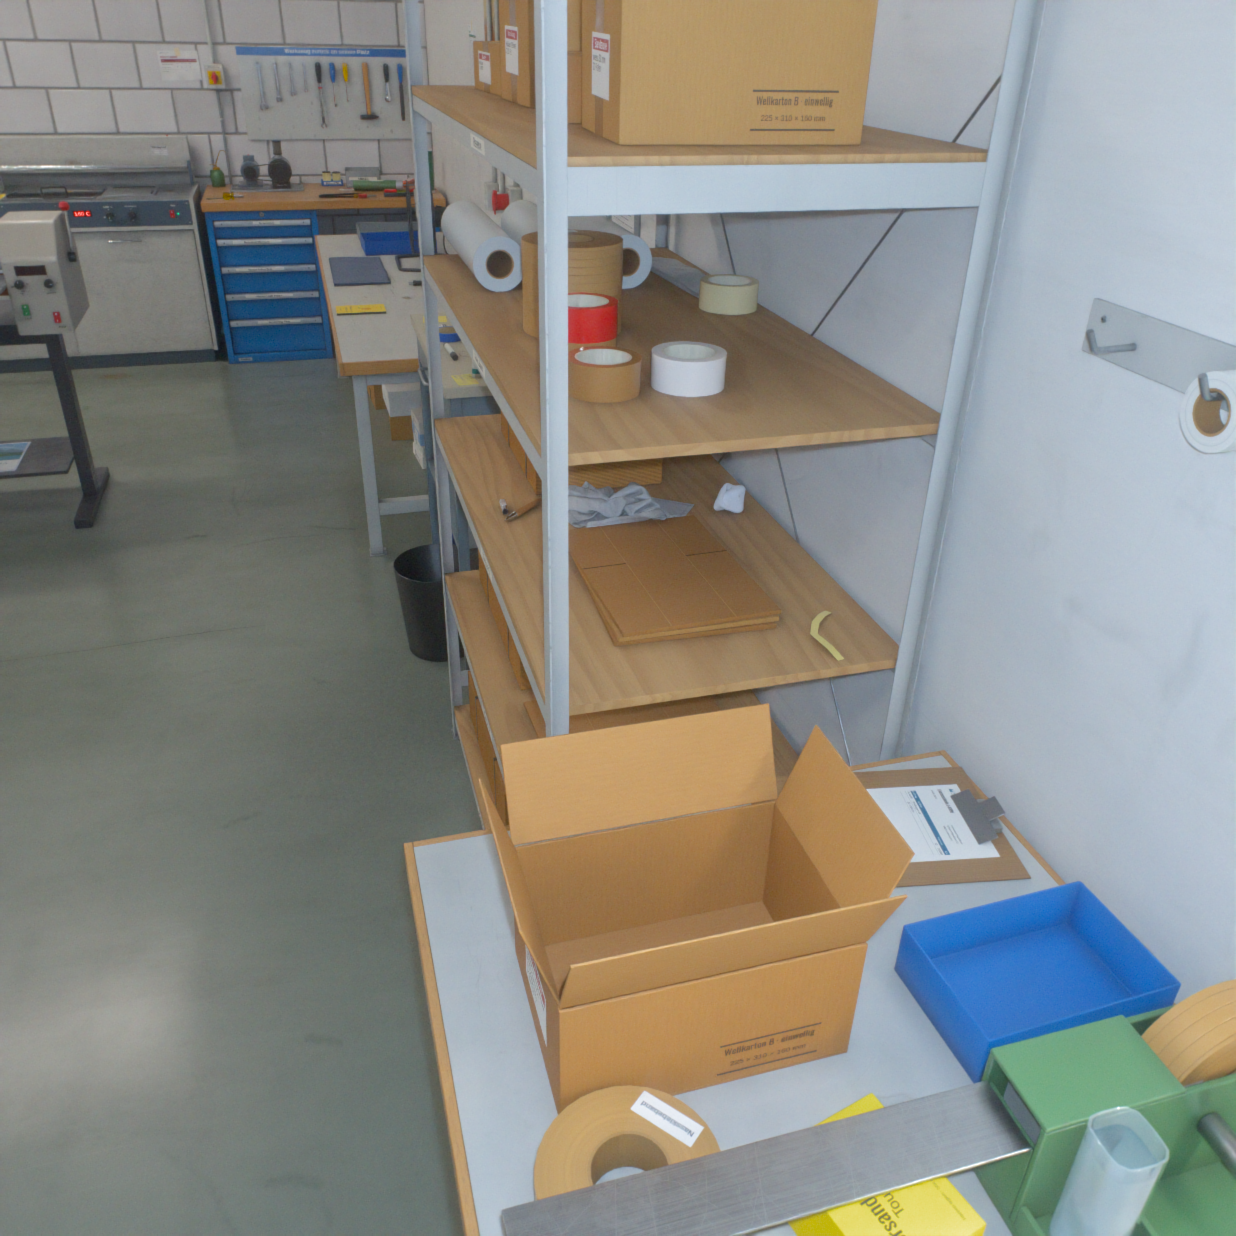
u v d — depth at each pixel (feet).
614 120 4.098
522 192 13.370
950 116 4.605
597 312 5.038
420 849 4.445
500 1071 3.521
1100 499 3.991
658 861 3.936
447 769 9.356
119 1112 6.389
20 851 8.331
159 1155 6.156
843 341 5.771
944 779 4.923
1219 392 3.223
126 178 19.660
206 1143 6.228
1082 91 3.829
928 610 5.120
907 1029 3.706
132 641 11.115
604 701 4.919
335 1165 6.127
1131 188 3.661
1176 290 3.525
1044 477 4.288
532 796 3.704
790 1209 2.729
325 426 16.976
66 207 12.618
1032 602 4.459
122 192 18.776
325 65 19.821
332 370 19.617
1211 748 3.614
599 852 3.828
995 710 4.810
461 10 16.061
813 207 4.034
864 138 4.544
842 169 3.994
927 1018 3.749
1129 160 3.654
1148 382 3.691
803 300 6.176
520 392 4.937
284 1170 6.094
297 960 7.441
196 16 18.929
